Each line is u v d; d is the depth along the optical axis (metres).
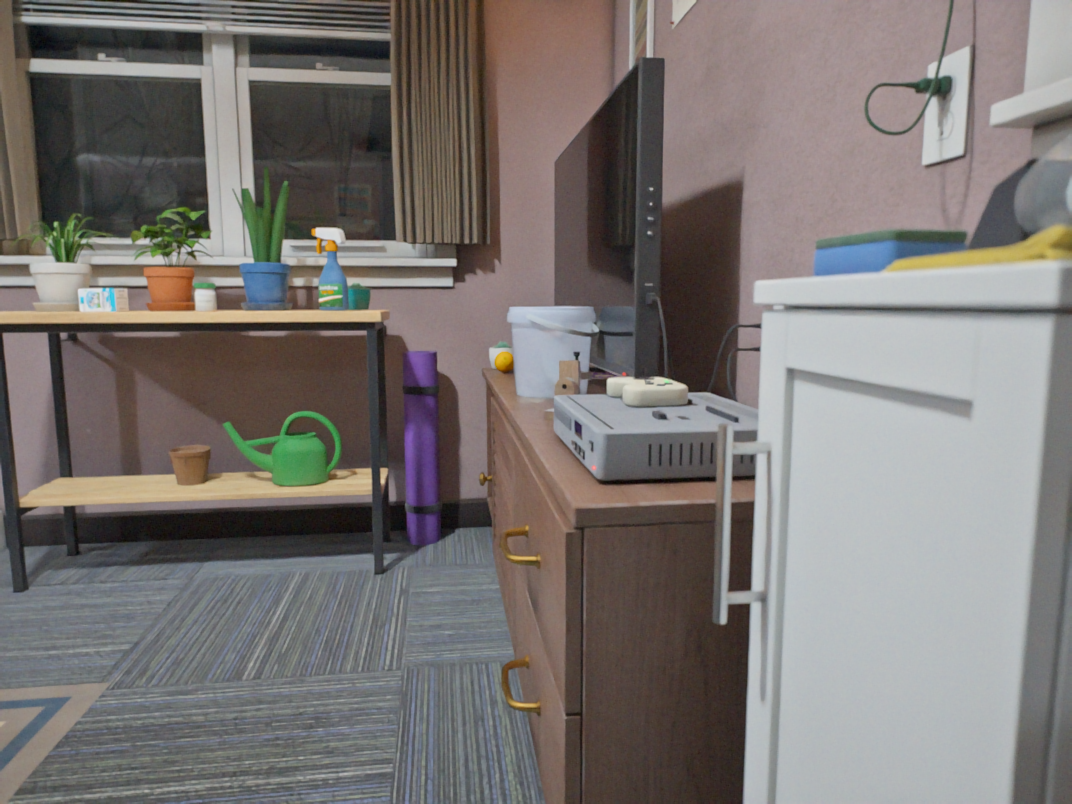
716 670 0.787
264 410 2.384
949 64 0.824
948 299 0.382
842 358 0.494
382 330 2.282
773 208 1.274
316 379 2.393
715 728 0.796
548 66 2.364
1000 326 0.354
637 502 0.754
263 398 2.378
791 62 1.199
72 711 1.384
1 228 2.119
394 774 1.201
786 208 1.226
